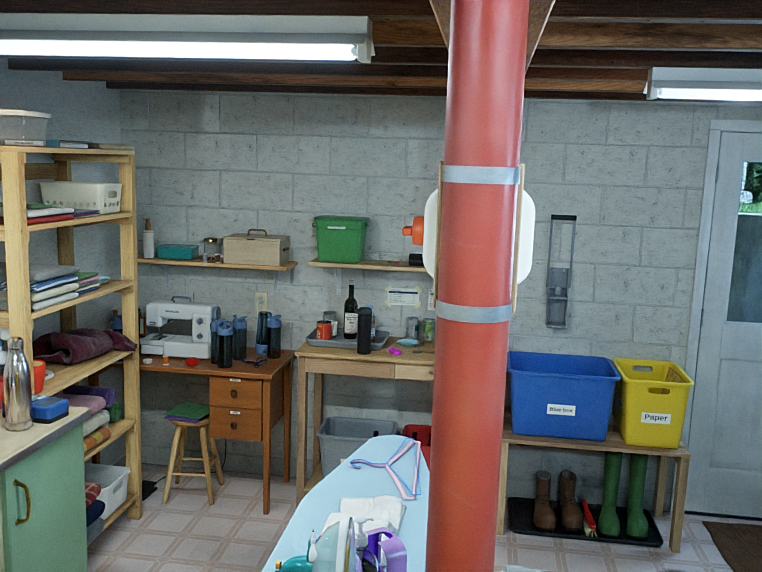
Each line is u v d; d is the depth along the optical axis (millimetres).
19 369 2375
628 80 2780
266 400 3708
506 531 3719
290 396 4114
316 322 4100
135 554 3391
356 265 3787
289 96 3924
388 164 3905
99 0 1773
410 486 2099
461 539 779
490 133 710
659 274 3802
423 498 2027
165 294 4191
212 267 4128
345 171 3942
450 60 727
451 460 769
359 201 3955
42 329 3459
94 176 3839
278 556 1709
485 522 782
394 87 3337
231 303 4147
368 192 3941
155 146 4066
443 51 2464
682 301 3807
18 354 2378
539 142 3785
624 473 3990
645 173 3737
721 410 3873
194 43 1759
